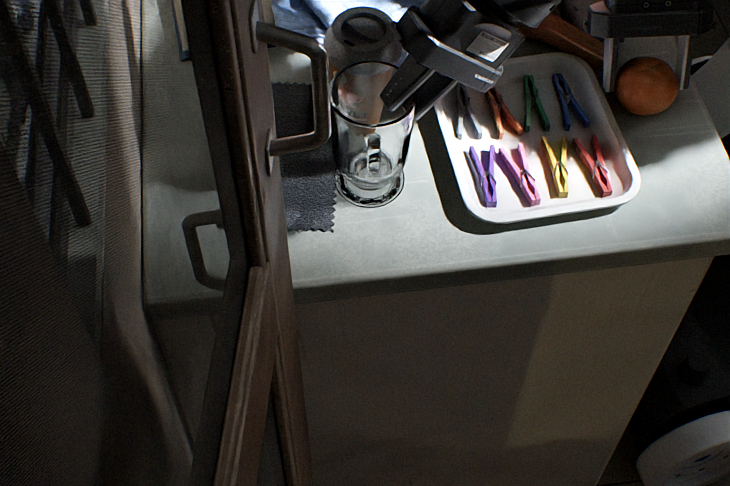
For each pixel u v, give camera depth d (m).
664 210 0.954
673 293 1.030
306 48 0.539
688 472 1.584
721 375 1.503
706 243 0.939
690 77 1.058
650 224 0.945
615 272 0.980
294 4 1.077
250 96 0.541
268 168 0.620
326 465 1.282
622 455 1.655
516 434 1.279
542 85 1.047
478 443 1.287
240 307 0.624
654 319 1.071
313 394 1.112
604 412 1.258
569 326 1.059
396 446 1.261
